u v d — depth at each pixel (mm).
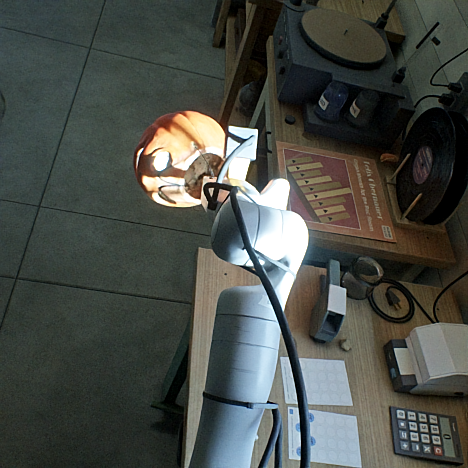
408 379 1136
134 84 2762
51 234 2066
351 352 1195
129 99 2679
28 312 1846
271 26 1970
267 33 1992
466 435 1144
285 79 1564
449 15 1699
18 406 1650
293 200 1381
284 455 1010
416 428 1104
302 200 1390
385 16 1769
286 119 1577
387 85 1583
